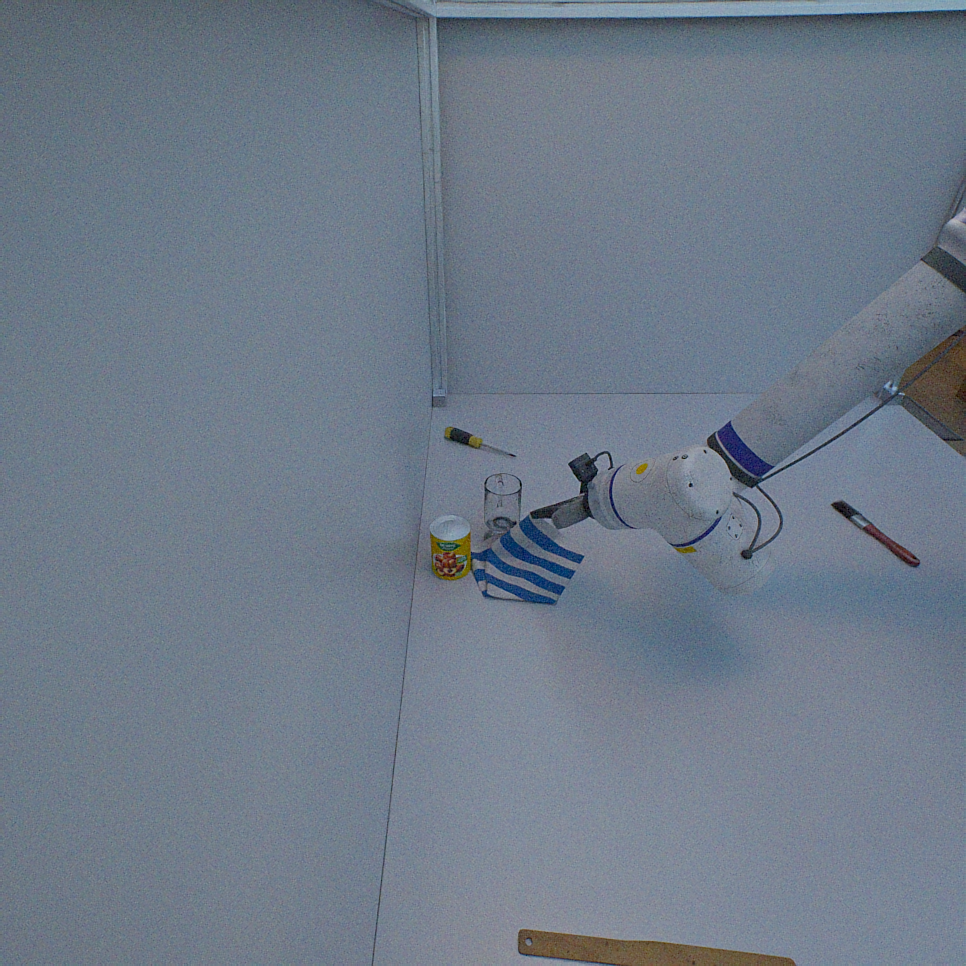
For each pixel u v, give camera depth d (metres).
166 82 0.229
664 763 0.875
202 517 0.254
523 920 0.721
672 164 1.456
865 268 1.601
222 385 0.274
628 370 1.755
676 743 0.900
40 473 0.160
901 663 1.021
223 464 0.275
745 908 0.734
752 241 1.558
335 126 0.508
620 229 1.536
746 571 0.884
